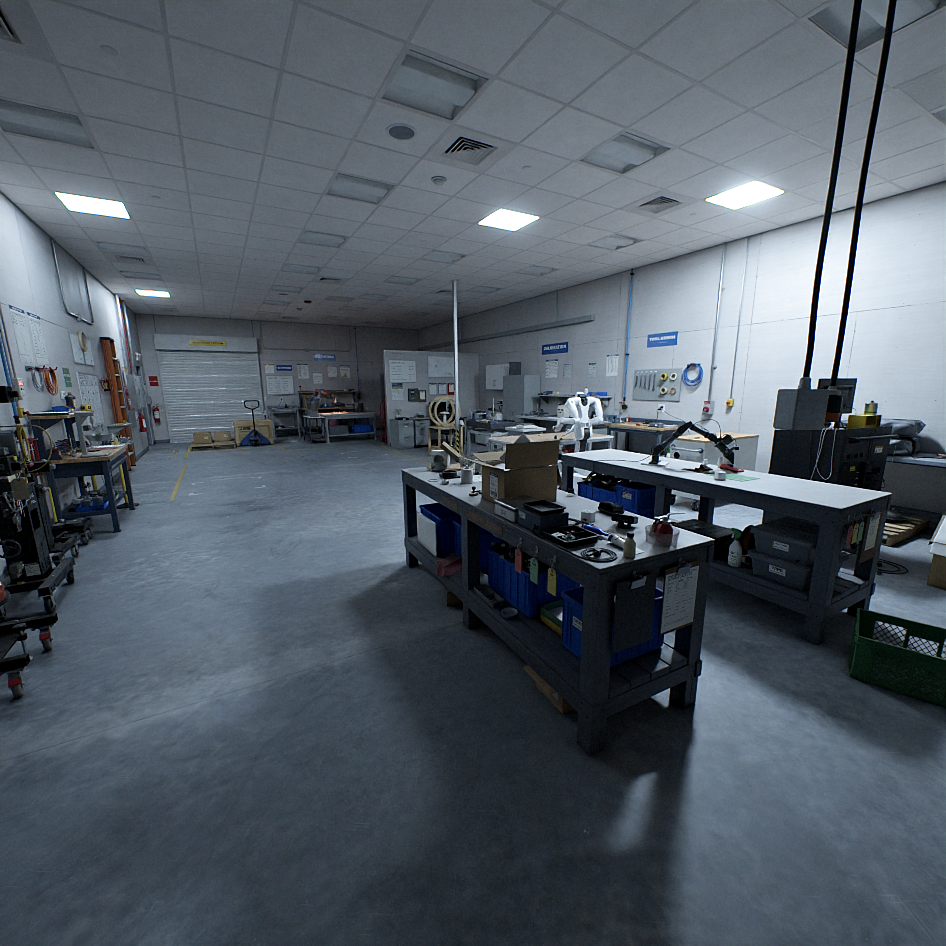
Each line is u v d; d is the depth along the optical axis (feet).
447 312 40.670
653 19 8.082
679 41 8.608
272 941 4.287
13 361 14.330
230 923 4.434
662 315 24.381
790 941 4.256
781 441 14.083
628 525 7.324
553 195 15.597
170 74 9.397
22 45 8.567
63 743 6.694
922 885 4.720
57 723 7.093
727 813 5.525
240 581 12.204
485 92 10.068
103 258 22.792
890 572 12.453
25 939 4.318
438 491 10.394
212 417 43.942
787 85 9.908
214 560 13.692
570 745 6.583
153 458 33.342
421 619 10.153
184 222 17.883
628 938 4.289
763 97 10.319
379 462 30.848
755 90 10.069
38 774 6.160
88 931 4.378
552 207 16.657
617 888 4.714
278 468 28.898
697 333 22.752
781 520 10.442
